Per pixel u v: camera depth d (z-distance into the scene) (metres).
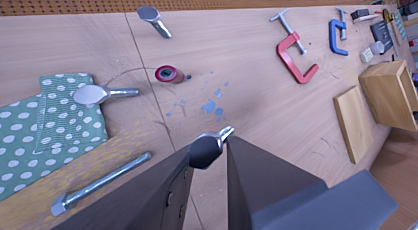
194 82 0.214
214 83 0.230
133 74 0.178
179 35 0.214
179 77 0.147
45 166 0.132
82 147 0.145
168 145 0.185
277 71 0.304
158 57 0.195
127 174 0.161
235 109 0.241
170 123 0.190
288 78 0.318
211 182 0.204
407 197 0.338
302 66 0.349
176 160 0.057
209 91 0.224
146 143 0.174
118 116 0.165
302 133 0.313
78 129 0.140
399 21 0.865
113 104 0.165
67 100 0.143
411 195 0.340
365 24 0.608
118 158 0.160
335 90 0.408
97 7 0.755
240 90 0.252
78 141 0.139
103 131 0.149
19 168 0.125
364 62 0.522
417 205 0.318
